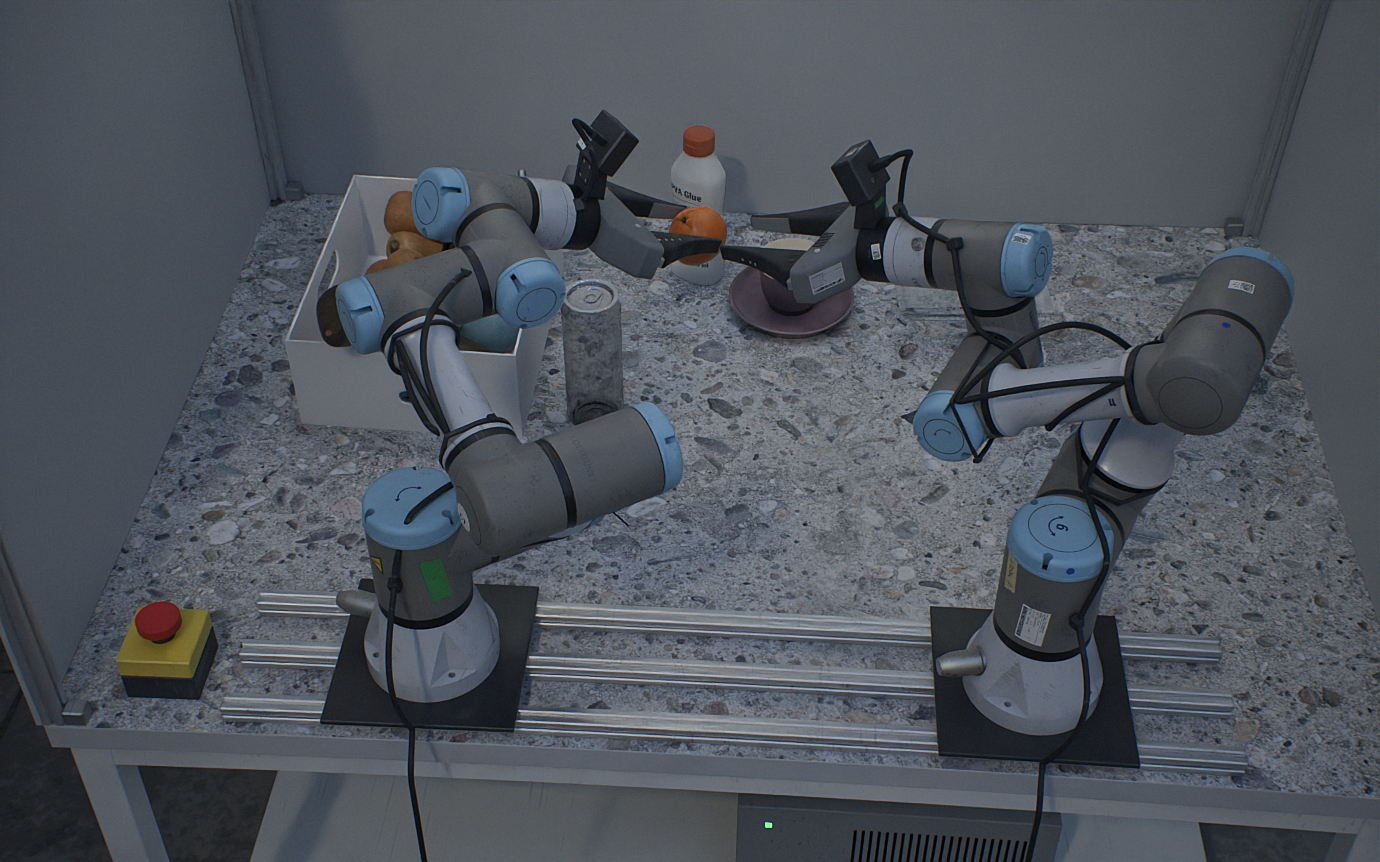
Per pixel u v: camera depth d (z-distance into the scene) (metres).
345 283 1.397
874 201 1.530
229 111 2.071
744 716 1.625
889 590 1.746
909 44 2.059
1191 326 1.353
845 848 2.157
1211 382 1.315
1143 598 1.741
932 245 1.507
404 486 1.519
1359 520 1.783
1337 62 1.937
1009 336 1.513
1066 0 2.012
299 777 2.357
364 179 2.079
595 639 1.695
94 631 1.702
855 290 2.116
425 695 1.596
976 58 2.067
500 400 1.876
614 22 2.063
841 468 1.879
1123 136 2.128
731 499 1.842
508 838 2.284
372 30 2.092
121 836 1.751
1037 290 1.486
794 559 1.777
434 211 1.467
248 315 2.070
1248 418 1.943
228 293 2.088
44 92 1.565
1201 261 2.159
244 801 2.608
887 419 1.939
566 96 2.135
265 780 2.636
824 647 1.689
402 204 2.045
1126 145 2.137
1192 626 1.714
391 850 2.271
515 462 1.305
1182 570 1.770
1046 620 1.502
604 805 2.323
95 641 1.692
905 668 1.670
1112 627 1.677
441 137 2.188
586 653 1.682
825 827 2.129
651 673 1.638
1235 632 1.709
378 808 2.319
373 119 2.177
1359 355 1.807
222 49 2.040
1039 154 2.152
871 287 2.120
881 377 1.994
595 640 1.694
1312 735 1.617
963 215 2.219
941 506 1.836
